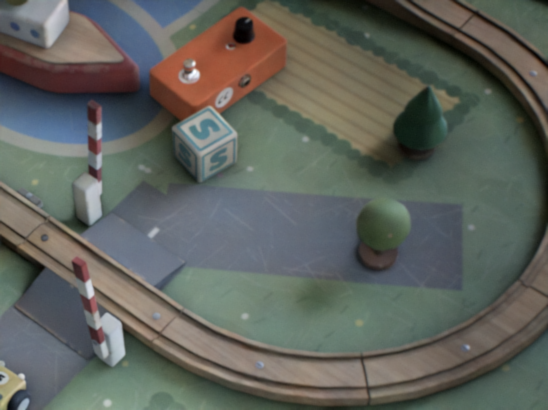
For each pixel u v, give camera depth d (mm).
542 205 1094
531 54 1166
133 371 1052
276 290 1077
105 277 1086
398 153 1136
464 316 1048
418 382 1012
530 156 1121
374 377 1014
